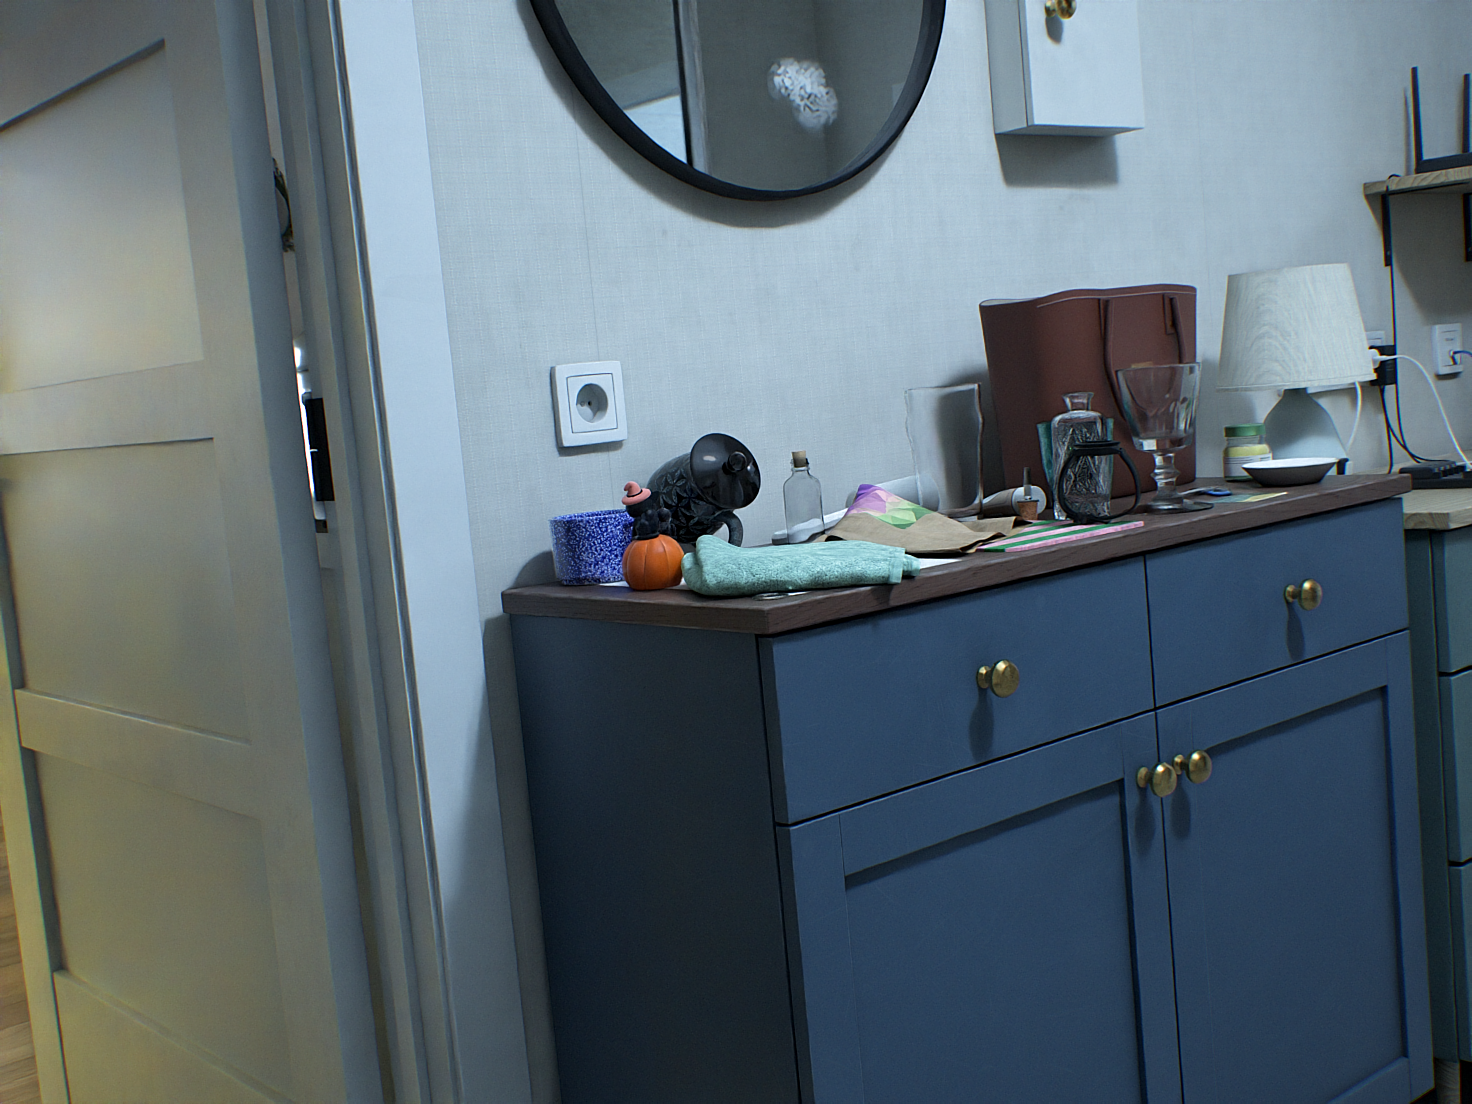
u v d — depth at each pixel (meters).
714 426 1.862
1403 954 2.027
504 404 1.691
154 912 2.126
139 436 1.917
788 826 1.407
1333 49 2.631
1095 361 1.978
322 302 1.622
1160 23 2.354
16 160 2.136
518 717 1.708
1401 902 2.022
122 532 2.036
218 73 1.641
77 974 2.386
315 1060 1.779
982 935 1.565
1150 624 1.706
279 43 1.643
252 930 1.903
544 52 1.714
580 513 1.713
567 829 1.650
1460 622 2.072
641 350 1.798
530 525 1.713
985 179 2.133
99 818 2.232
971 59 2.113
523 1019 1.718
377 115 1.586
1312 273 2.192
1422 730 2.096
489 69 1.674
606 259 1.767
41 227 2.102
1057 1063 1.636
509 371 1.695
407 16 1.604
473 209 1.665
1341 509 1.933
